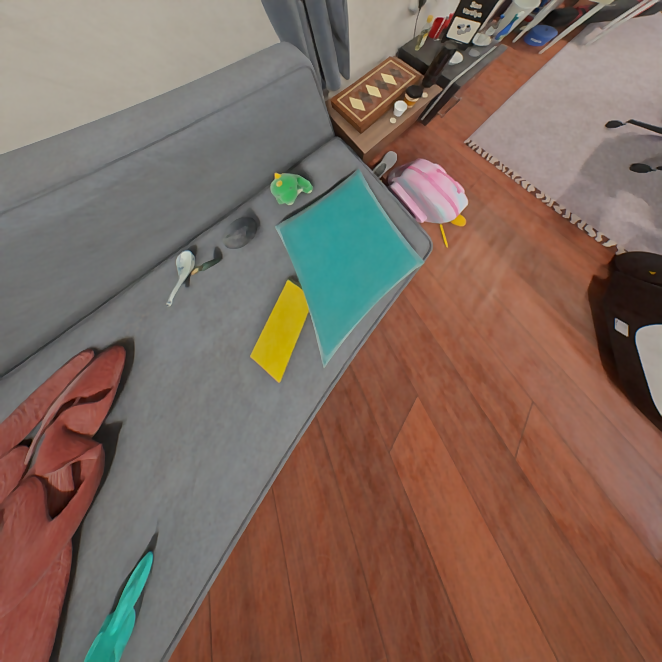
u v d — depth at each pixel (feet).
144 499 1.413
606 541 2.122
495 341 2.597
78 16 1.016
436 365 2.501
